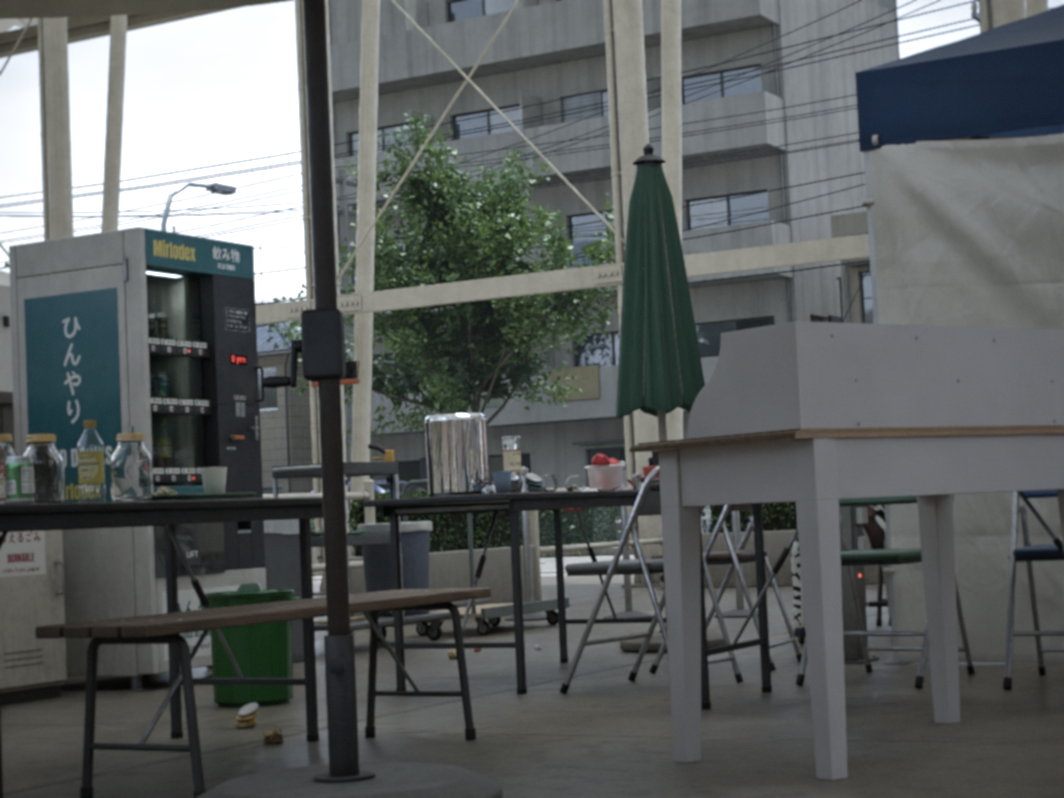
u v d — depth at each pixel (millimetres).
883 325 4419
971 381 4582
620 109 15620
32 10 5622
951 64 7081
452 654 8368
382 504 6744
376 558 9558
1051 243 6851
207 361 7890
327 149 4046
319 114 4043
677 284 8408
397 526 6864
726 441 4407
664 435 8451
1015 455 4663
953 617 5192
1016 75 6958
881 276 7196
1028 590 6878
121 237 7544
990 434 4609
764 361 4336
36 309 7752
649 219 8433
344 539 4000
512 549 6614
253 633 6570
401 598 5060
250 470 8018
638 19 15632
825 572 4248
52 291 7713
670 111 16196
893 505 7142
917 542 7082
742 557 7105
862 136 7242
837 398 4313
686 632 4632
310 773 4087
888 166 7178
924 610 7064
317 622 9289
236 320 8006
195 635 7630
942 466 4507
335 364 3998
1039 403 4723
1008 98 6968
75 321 7647
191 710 4287
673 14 16332
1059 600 6826
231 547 7871
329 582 3986
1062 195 6845
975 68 7036
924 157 7114
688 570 4645
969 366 4582
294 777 4034
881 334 4412
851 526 7267
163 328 7911
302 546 5470
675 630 4646
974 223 6973
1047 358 4754
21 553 7178
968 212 6992
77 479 7616
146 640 4353
